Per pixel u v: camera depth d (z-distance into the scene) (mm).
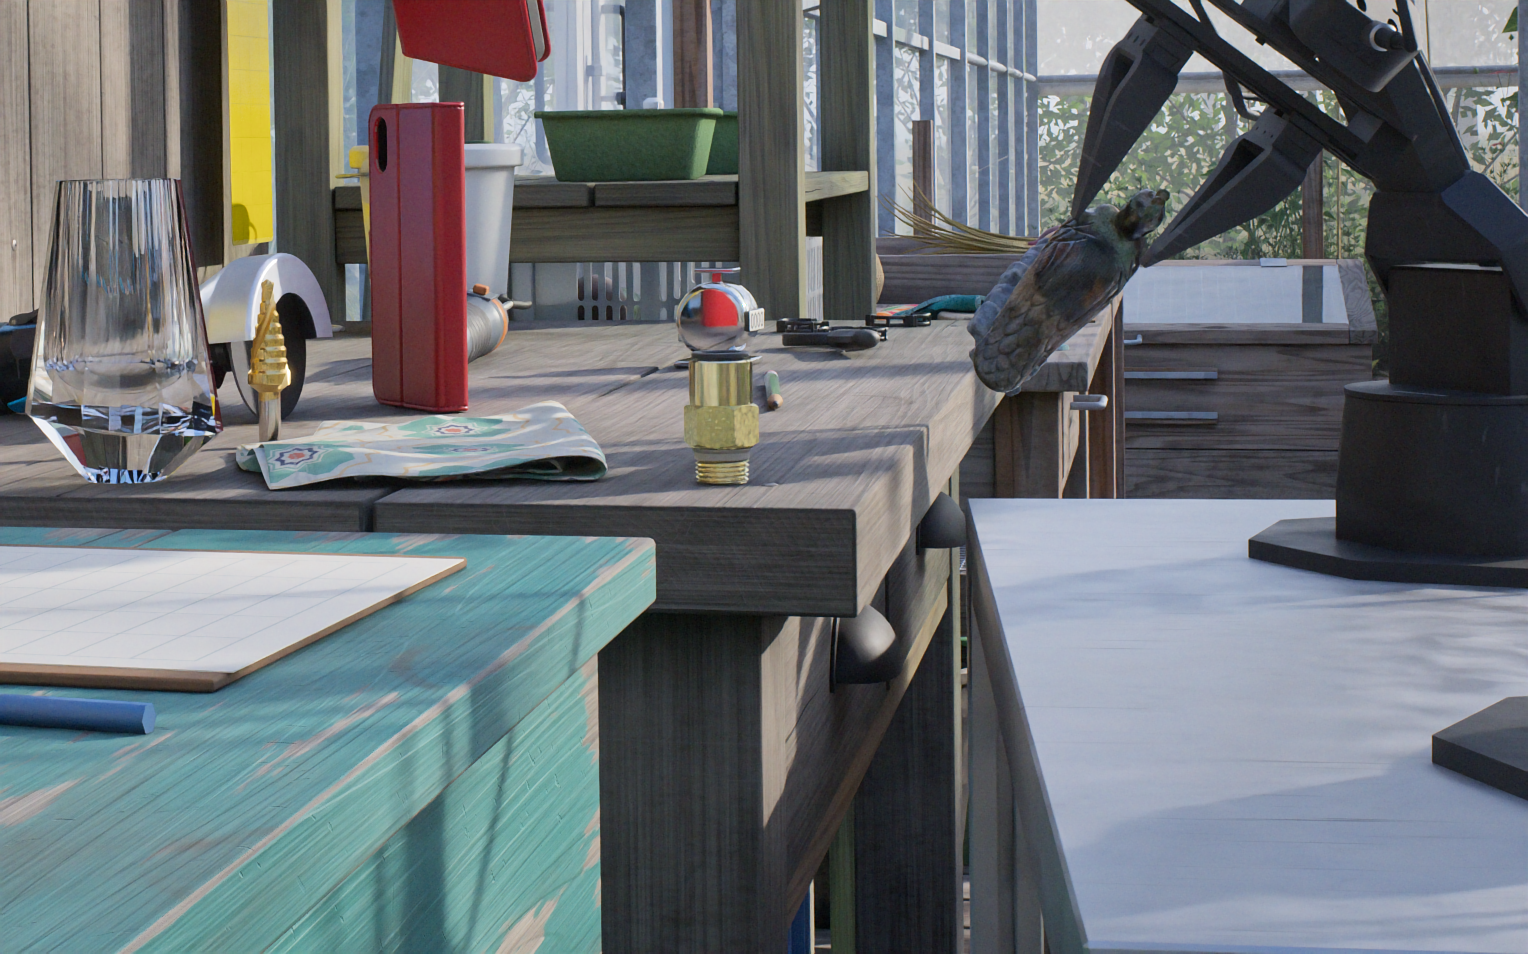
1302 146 1350
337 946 703
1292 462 5765
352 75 28701
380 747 692
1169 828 943
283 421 1507
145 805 634
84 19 1977
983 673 1765
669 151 2417
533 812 915
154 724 714
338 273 2418
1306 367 5753
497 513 1156
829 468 1255
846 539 1121
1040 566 1515
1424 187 1492
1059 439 2943
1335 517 1613
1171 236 1375
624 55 5020
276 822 616
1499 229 1470
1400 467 1482
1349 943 807
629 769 1183
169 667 777
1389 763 1034
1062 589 1438
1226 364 5792
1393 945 804
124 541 1061
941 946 2141
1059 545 1591
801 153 2318
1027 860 1763
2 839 605
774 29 2298
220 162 2256
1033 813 1101
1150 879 879
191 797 641
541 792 926
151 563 972
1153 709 1137
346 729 712
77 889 563
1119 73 1380
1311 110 1349
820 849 1384
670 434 1410
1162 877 882
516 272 3076
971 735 1768
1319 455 5751
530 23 1421
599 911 1016
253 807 630
